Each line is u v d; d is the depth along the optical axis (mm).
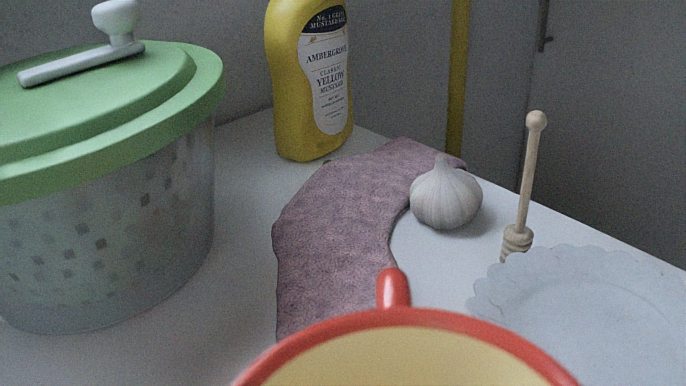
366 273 327
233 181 452
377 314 158
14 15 384
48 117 242
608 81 878
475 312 273
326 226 359
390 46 706
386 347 161
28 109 254
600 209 998
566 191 1047
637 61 820
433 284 328
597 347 261
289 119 449
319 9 409
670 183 858
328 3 415
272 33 408
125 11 300
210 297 327
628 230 964
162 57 317
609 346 260
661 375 238
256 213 407
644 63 812
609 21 829
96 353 287
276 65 425
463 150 941
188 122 266
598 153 953
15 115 249
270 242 374
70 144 232
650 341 259
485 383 155
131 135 236
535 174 1093
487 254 350
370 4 650
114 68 304
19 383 267
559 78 954
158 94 268
